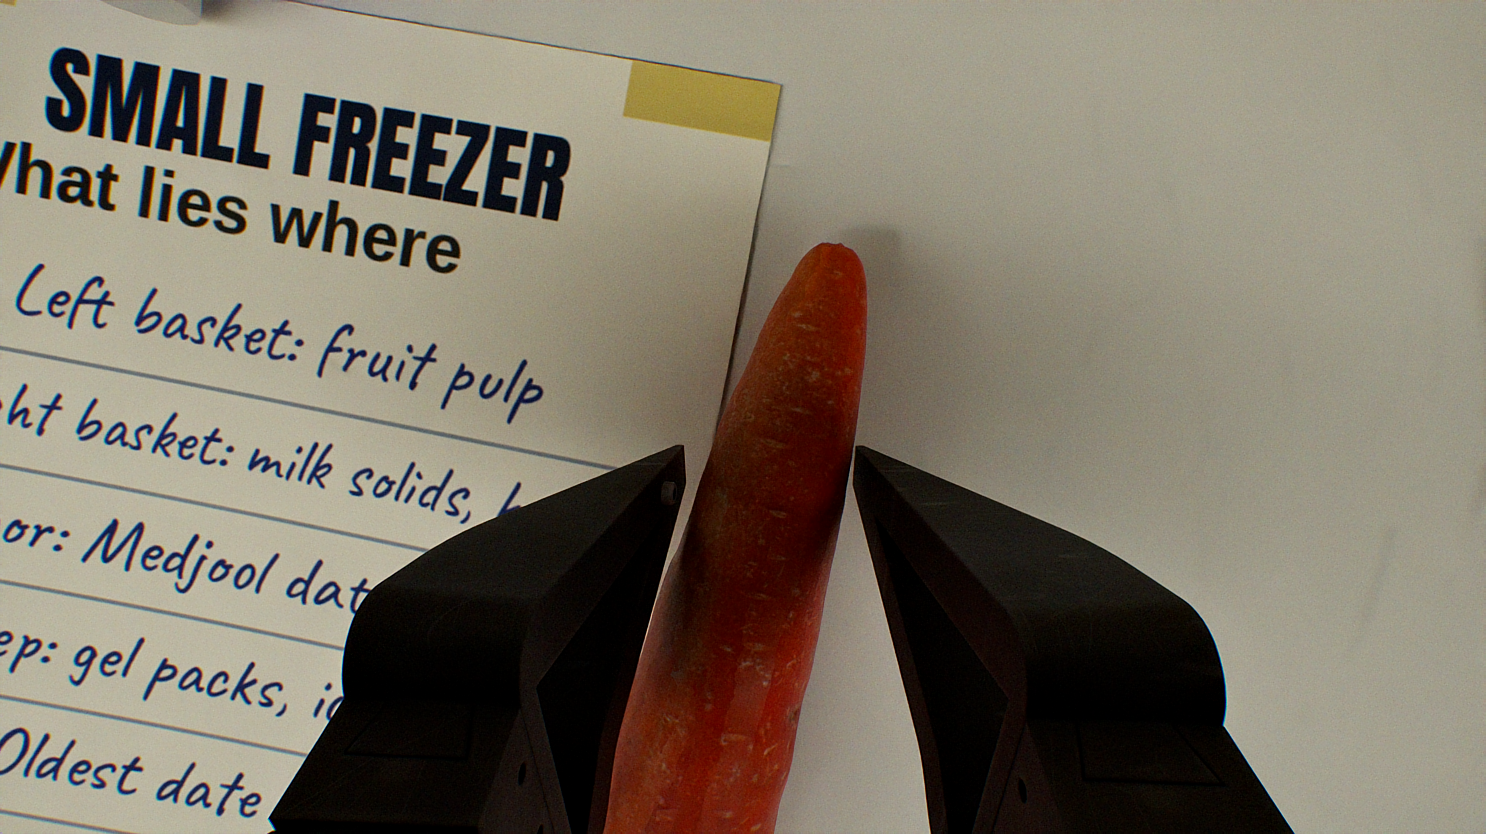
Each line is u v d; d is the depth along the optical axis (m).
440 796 0.062
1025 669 0.067
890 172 0.151
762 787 0.124
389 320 0.157
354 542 0.160
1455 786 0.152
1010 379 0.152
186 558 0.162
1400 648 0.151
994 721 0.098
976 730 0.097
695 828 0.119
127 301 0.160
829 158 0.152
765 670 0.122
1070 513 0.153
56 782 0.166
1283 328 0.149
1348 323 0.148
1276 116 0.147
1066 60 0.148
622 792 0.124
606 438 0.156
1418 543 0.150
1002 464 0.153
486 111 0.153
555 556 0.085
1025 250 0.151
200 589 0.162
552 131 0.153
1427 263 0.147
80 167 0.159
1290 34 0.146
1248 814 0.059
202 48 0.156
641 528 0.114
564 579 0.080
